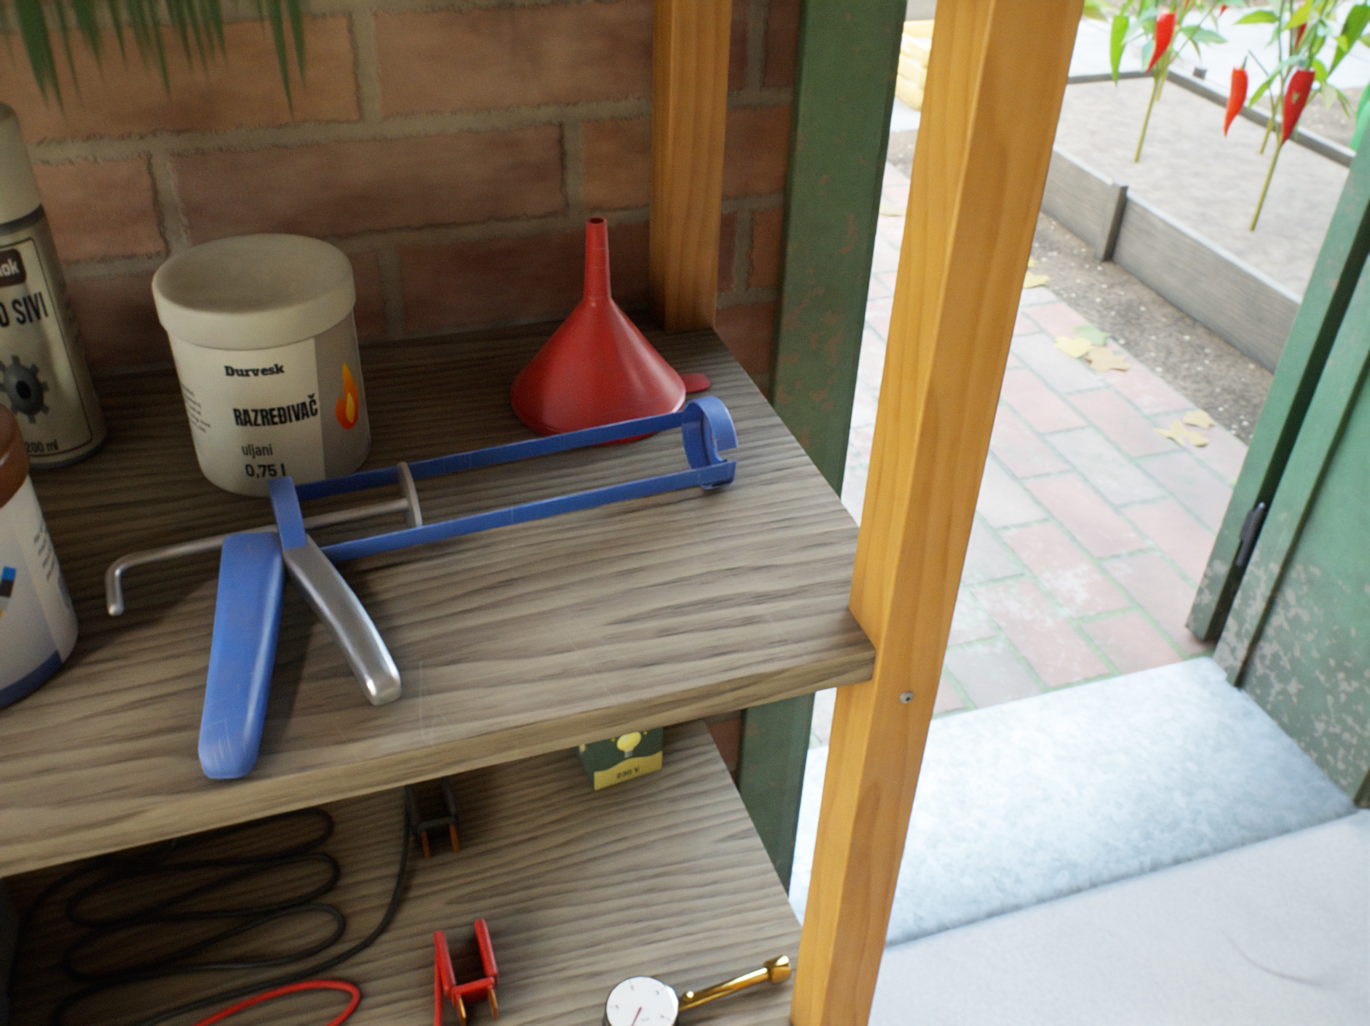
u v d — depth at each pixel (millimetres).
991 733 1848
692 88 801
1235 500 1890
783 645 632
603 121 846
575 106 834
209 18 734
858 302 988
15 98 726
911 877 1634
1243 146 3525
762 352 998
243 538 631
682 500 731
